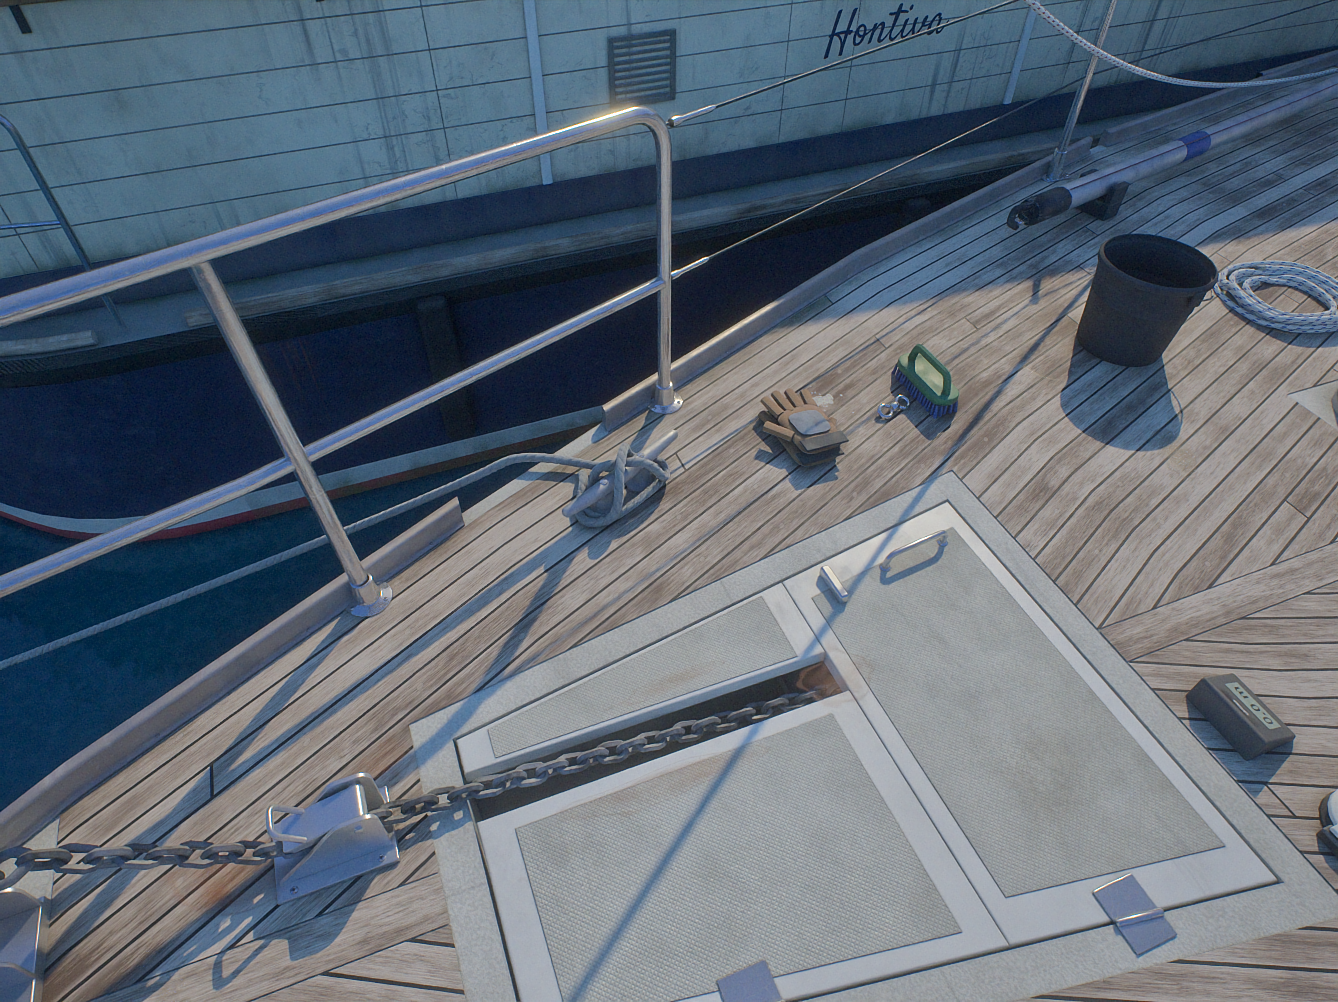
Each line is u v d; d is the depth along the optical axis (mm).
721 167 3465
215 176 2796
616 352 3617
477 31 2795
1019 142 3882
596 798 1071
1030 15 3522
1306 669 1236
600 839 1033
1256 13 3988
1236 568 1371
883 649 1242
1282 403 1682
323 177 2925
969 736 1146
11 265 2749
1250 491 1500
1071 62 3779
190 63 2560
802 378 1696
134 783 1066
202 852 1008
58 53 2426
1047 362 1758
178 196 2795
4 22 2337
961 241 2111
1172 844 1048
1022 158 3713
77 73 2474
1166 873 1024
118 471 3139
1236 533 1426
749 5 3072
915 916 980
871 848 1035
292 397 3179
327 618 1248
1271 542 1414
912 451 1550
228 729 1122
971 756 1125
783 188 3559
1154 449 1573
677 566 1342
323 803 978
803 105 3427
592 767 1399
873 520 1427
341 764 1092
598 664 1211
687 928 964
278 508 3531
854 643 1248
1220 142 2400
